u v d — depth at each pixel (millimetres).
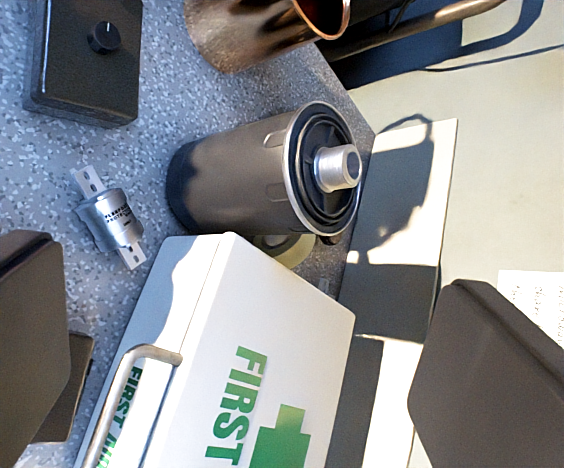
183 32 298
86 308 240
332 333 317
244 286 241
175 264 255
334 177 216
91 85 208
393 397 374
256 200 222
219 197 240
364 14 483
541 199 378
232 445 231
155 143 278
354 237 486
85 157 241
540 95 426
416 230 439
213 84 321
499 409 52
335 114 238
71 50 200
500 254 380
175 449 201
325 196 228
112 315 252
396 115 548
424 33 588
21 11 212
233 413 232
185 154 266
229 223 252
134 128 266
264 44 285
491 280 375
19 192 212
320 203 226
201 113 311
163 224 282
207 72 316
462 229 416
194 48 306
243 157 223
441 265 412
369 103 593
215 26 285
